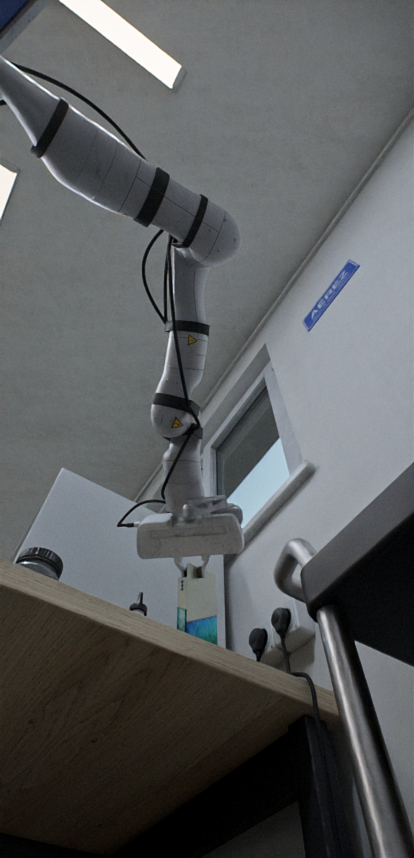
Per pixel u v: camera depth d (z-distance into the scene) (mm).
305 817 512
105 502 1020
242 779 644
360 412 964
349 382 1071
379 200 1507
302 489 1018
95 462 2487
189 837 683
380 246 1308
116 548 932
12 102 530
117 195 615
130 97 1649
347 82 1624
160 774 681
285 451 1314
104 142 581
